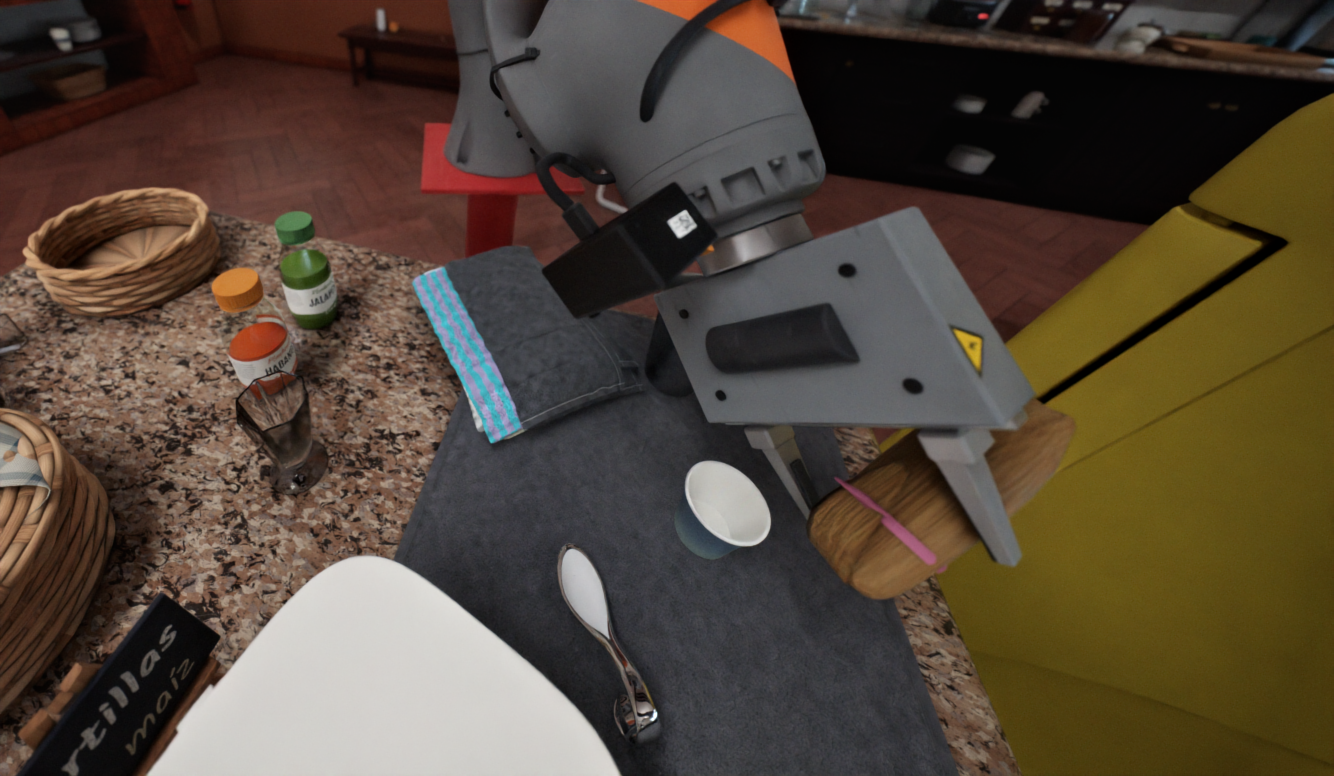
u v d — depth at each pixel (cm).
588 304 21.4
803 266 21.0
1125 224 265.9
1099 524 46.1
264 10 422.0
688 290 27.1
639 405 47.9
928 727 29.5
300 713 19.2
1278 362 35.7
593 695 30.0
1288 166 33.2
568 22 24.7
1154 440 42.0
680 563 36.4
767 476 42.4
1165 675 43.7
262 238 68.8
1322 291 32.8
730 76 21.6
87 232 62.7
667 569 36.0
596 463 42.6
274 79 403.1
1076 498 47.4
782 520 39.3
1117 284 41.6
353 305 58.4
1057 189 264.5
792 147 21.3
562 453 43.3
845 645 32.7
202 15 425.5
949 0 258.5
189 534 36.7
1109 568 46.0
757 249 22.4
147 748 23.8
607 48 23.3
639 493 40.6
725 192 21.5
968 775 28.2
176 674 25.0
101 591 33.5
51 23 298.8
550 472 41.8
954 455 17.9
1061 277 220.8
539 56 26.4
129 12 330.0
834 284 20.0
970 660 32.9
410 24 388.6
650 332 56.5
